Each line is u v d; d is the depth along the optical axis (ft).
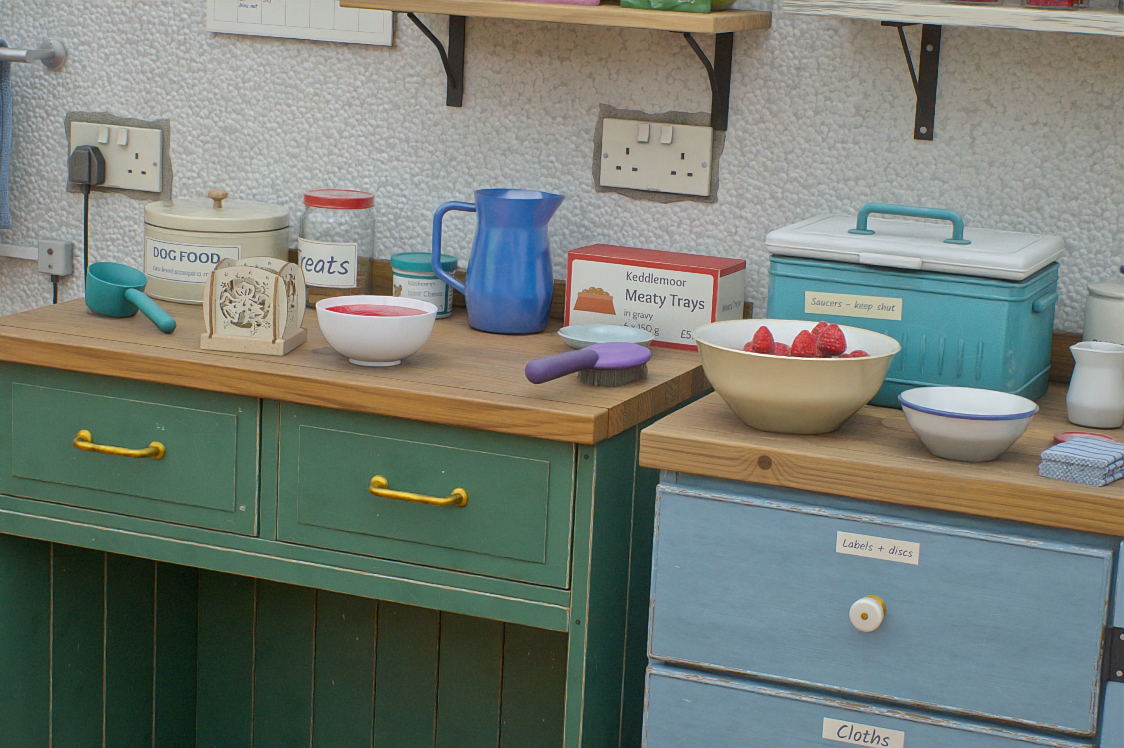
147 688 10.766
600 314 9.687
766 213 9.739
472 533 8.663
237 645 11.031
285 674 10.954
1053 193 9.267
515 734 10.532
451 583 8.752
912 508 7.873
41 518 9.429
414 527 8.754
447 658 10.604
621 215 9.991
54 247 11.033
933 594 7.823
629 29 9.840
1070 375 9.259
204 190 10.766
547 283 9.725
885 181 9.522
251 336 9.098
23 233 11.191
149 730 10.827
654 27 9.042
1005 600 7.730
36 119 11.057
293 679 10.941
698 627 8.174
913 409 7.843
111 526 9.305
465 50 10.146
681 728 8.262
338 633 10.805
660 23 9.030
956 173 9.403
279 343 9.050
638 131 9.843
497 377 8.861
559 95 10.011
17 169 11.145
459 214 10.285
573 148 10.026
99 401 9.208
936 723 7.886
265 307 9.330
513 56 10.064
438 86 10.224
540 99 10.048
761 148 9.702
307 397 8.746
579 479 8.479
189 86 10.707
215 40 10.616
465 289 9.770
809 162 9.632
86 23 10.865
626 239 10.000
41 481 9.391
